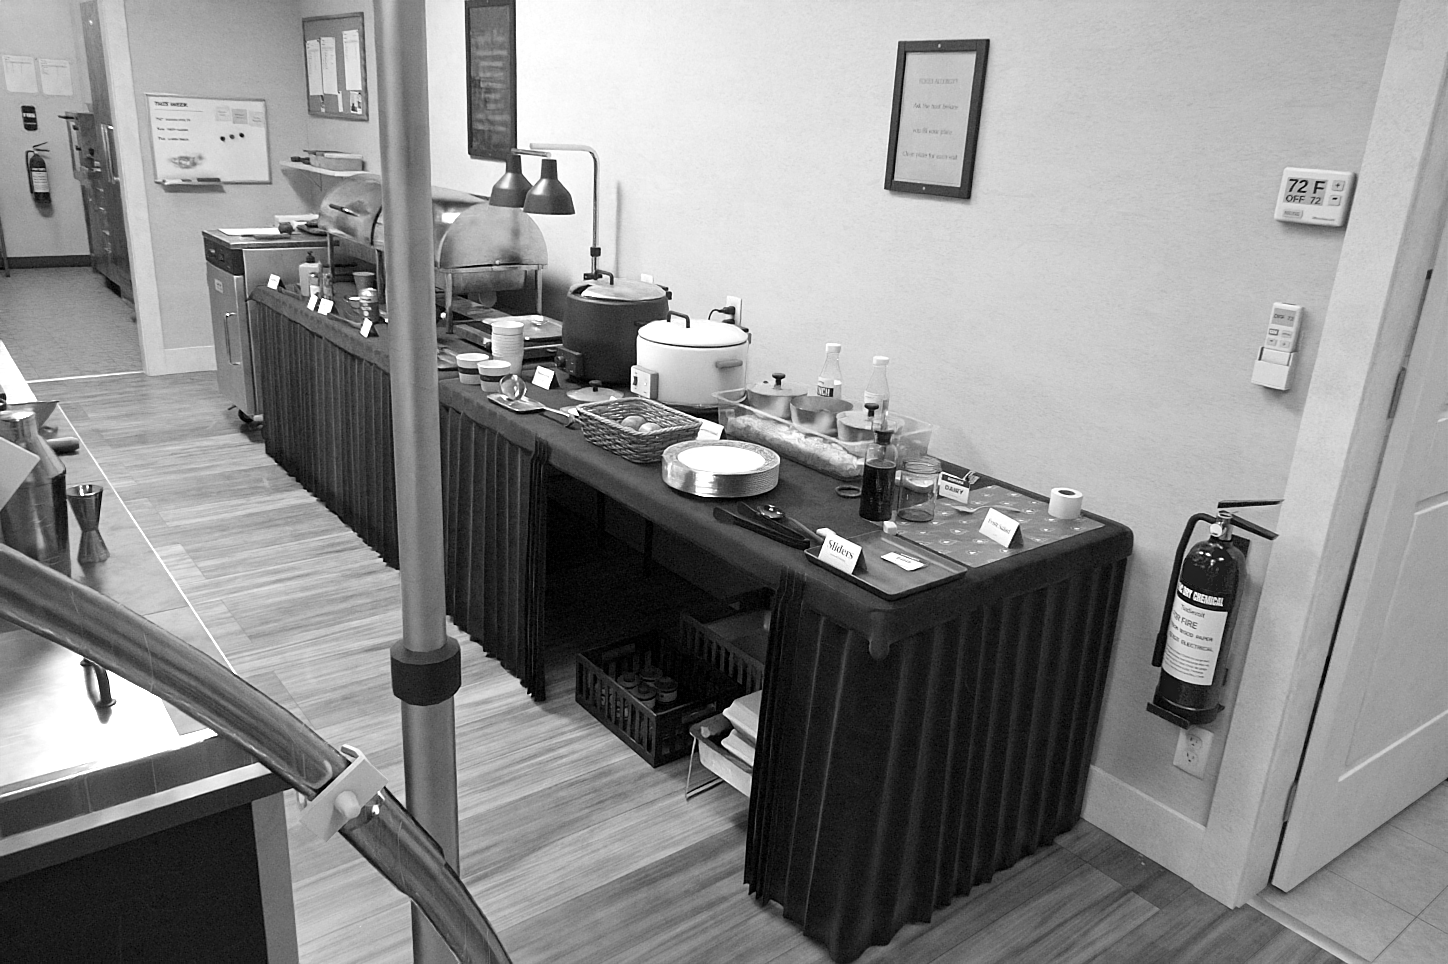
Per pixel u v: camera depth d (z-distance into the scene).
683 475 2.283
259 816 1.020
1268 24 1.933
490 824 2.387
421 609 0.720
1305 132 1.912
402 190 0.632
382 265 4.230
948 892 2.176
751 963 2.035
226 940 1.037
